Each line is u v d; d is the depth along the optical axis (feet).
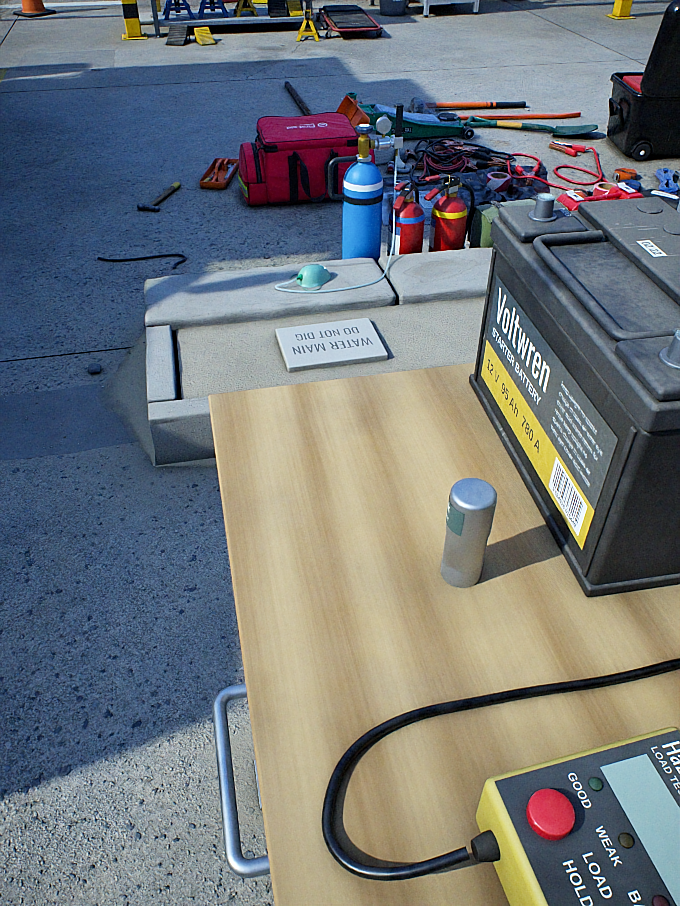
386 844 1.429
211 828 4.155
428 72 17.238
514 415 2.249
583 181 11.878
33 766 4.427
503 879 1.325
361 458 2.309
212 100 15.394
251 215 10.789
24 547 5.779
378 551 2.011
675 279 1.837
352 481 2.227
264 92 15.877
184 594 5.428
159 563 5.657
